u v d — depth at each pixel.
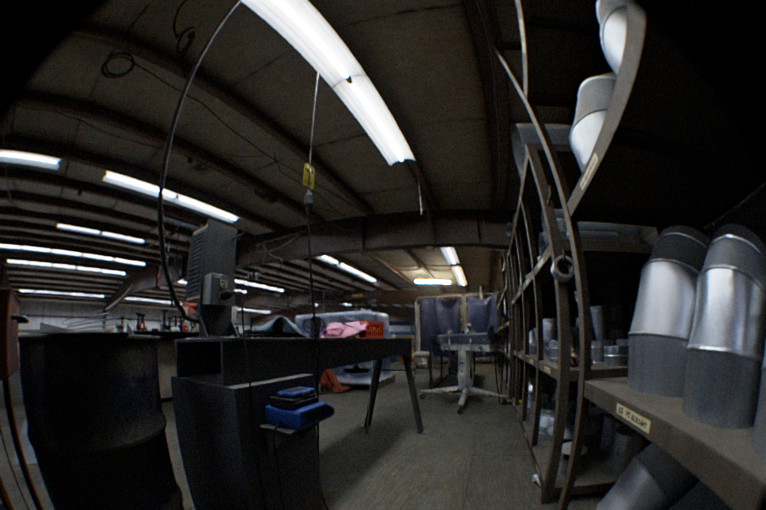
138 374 0.556
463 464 1.637
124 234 3.903
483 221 3.293
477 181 2.750
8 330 0.136
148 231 4.407
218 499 0.745
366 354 1.579
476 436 2.142
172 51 0.708
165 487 0.587
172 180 2.660
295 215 4.329
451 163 2.455
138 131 1.345
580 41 0.287
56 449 0.284
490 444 1.924
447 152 2.271
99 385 0.421
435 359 7.387
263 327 1.019
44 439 0.268
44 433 0.272
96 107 0.797
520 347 2.662
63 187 1.503
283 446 0.833
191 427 0.789
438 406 3.312
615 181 0.492
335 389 4.341
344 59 1.072
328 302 12.905
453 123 1.826
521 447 1.767
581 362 0.747
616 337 1.526
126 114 1.142
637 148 0.288
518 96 1.258
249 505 0.669
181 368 0.840
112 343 0.466
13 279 3.757
